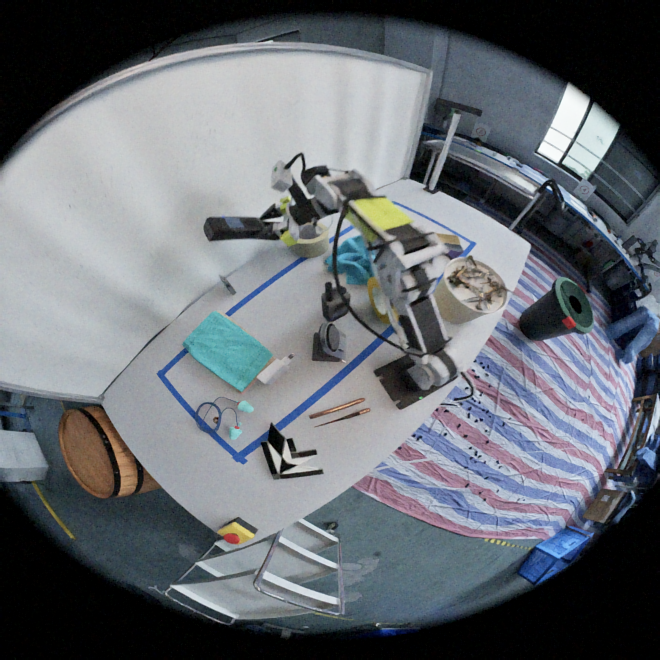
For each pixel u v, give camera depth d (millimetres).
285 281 626
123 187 223
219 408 477
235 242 562
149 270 417
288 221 400
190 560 605
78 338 336
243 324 577
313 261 652
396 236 272
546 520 582
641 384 844
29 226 109
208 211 418
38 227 128
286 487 408
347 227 710
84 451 385
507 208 1988
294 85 215
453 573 496
